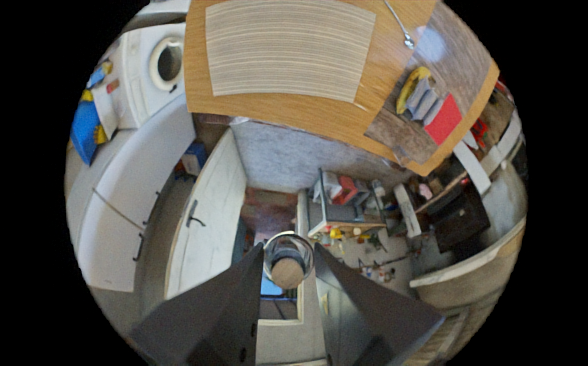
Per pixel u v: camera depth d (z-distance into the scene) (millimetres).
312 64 232
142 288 610
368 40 164
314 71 246
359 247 1961
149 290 664
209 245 964
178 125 832
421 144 384
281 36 177
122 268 233
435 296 817
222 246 1208
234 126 1354
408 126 336
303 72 249
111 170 248
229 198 1438
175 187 1627
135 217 461
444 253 1306
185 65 186
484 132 522
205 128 1328
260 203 2783
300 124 370
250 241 3987
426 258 1663
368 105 306
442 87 187
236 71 235
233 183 1546
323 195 1633
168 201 1467
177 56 433
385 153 443
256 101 309
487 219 573
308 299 1330
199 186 879
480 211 751
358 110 323
